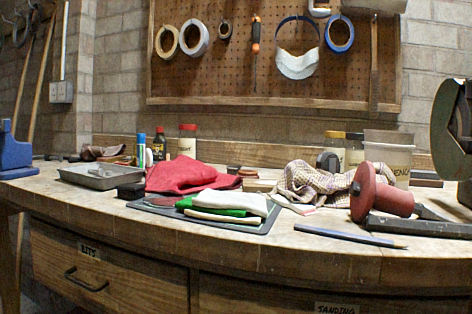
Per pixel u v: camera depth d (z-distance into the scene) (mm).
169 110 1083
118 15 1141
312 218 435
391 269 292
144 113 1120
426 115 795
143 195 505
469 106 385
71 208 444
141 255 453
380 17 802
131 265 452
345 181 512
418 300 314
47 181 576
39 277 553
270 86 932
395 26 785
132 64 1128
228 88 977
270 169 932
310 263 323
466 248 280
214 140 1012
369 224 368
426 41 777
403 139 515
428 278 277
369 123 860
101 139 1176
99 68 1188
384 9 761
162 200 477
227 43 969
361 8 820
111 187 553
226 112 1012
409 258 285
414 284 283
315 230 366
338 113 891
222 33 972
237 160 986
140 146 713
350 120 880
